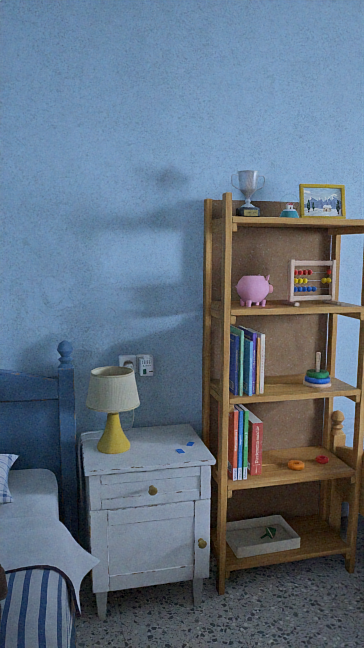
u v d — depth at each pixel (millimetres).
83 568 1478
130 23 1862
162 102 1927
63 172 1880
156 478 1721
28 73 1806
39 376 1890
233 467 1908
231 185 2031
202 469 1755
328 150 2104
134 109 1907
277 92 2023
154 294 2018
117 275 1975
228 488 1877
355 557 2169
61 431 1915
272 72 2008
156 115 1928
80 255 1934
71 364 1916
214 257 2036
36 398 1890
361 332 1941
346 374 2263
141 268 1993
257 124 2022
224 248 1757
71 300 1948
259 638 1709
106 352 2005
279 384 2025
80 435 1985
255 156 2037
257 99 2008
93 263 1949
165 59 1908
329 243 2142
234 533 2141
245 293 1858
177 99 1938
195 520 1775
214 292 2056
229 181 2027
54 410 1918
